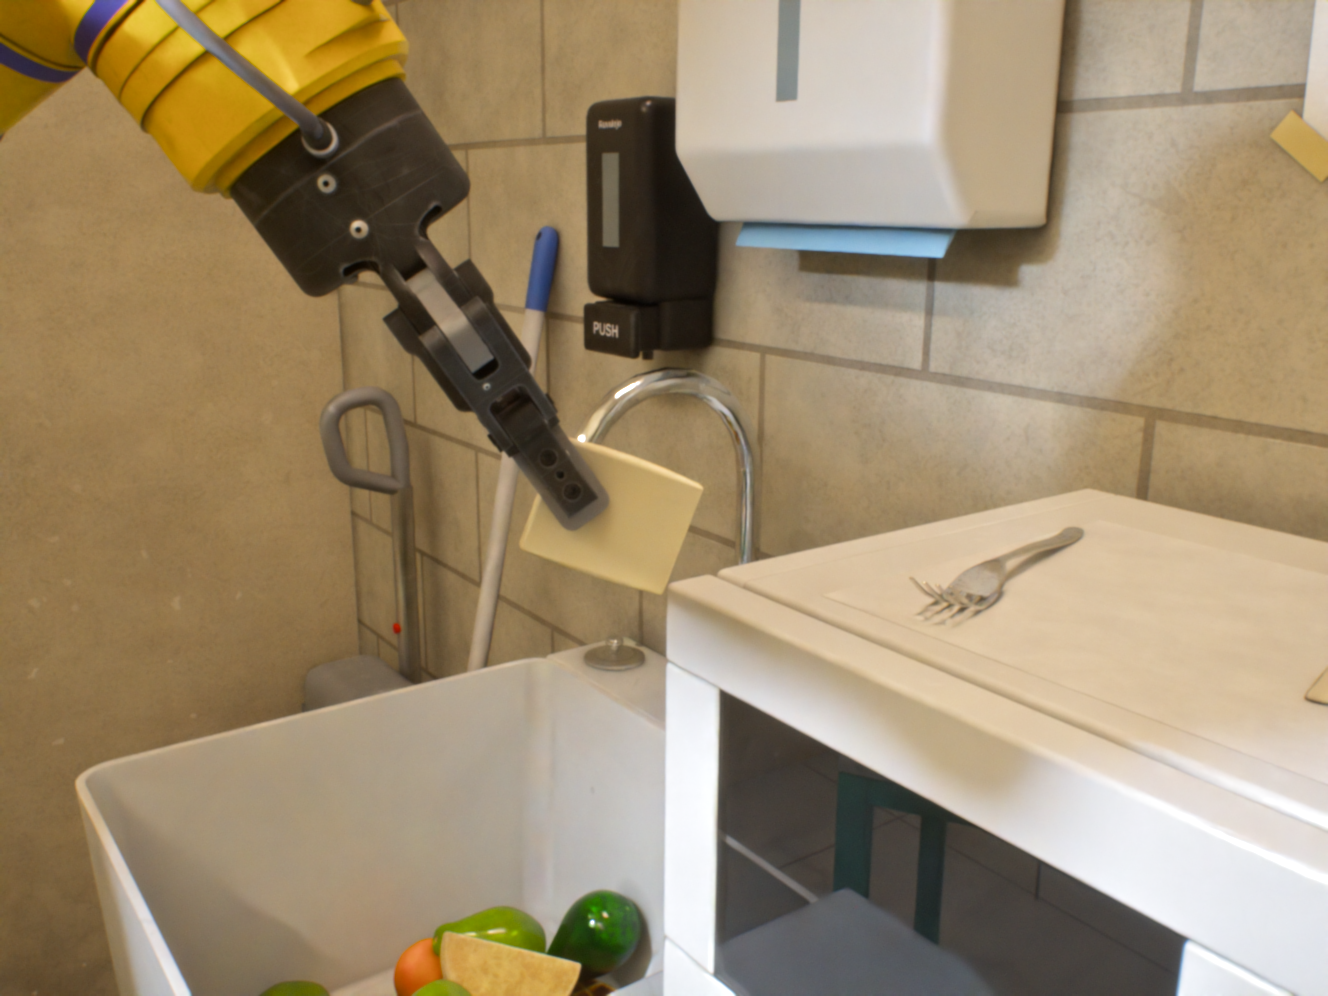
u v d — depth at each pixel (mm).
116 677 1913
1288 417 725
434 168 413
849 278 1014
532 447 444
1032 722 443
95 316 1784
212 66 376
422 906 1272
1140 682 475
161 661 1950
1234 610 560
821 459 1074
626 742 1189
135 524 1881
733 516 1192
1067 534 672
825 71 825
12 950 1905
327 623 2109
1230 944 370
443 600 1814
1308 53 687
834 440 1057
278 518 2016
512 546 1600
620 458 467
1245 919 365
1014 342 883
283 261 422
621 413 965
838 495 1063
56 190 1720
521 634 1614
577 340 1389
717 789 591
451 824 1278
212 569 1968
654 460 1294
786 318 1086
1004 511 736
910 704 471
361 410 1982
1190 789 393
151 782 1084
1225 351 752
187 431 1898
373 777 1215
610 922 1151
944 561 633
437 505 1783
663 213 1099
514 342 436
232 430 1940
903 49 765
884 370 995
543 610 1553
